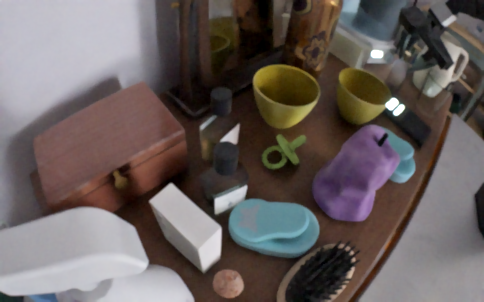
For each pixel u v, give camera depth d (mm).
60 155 264
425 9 1601
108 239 86
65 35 283
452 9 328
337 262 280
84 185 248
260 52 475
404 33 462
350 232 335
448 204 400
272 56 544
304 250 295
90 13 294
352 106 420
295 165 397
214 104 313
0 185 298
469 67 1585
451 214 386
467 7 301
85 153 272
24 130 305
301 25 394
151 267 171
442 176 442
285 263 302
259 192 362
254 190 363
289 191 368
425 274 312
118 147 284
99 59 356
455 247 341
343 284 258
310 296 244
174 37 443
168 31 425
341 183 313
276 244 298
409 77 620
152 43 416
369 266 303
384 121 487
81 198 255
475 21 1535
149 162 303
